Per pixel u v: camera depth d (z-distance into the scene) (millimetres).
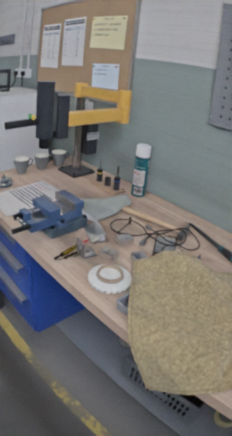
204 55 1046
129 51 1292
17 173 1528
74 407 1277
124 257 986
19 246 1160
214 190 1205
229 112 1029
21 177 1486
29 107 1633
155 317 719
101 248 1019
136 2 1163
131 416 1256
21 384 1352
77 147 1526
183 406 1095
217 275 913
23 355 1526
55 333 1706
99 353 1390
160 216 1255
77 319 1580
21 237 1029
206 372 581
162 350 646
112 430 1176
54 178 1506
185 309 752
